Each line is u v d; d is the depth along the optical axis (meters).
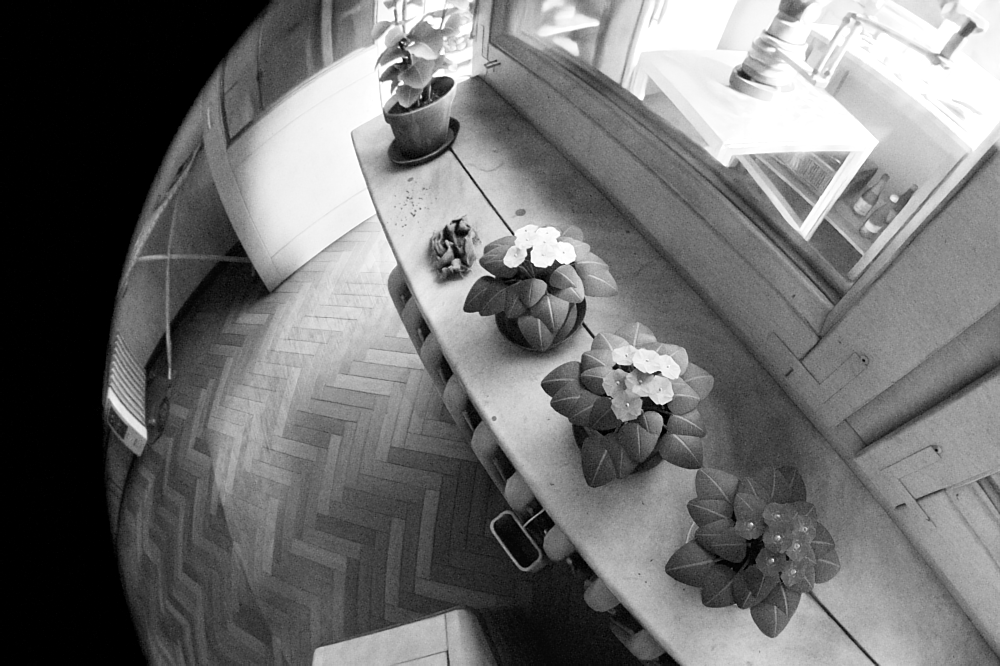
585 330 0.504
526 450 0.440
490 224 0.508
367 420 1.142
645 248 0.563
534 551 0.797
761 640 0.448
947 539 0.456
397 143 0.463
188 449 0.731
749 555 0.399
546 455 0.445
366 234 1.309
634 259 0.552
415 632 0.508
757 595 0.369
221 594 0.677
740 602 0.369
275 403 1.005
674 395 0.404
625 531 0.446
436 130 0.477
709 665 0.424
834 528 0.514
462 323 0.458
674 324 0.538
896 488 0.473
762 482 0.409
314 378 1.097
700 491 0.399
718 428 0.511
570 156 0.571
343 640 0.482
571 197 0.558
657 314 0.535
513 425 0.444
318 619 0.875
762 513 0.389
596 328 0.507
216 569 0.696
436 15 0.310
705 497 0.396
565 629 1.163
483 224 0.505
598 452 0.379
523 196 0.537
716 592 0.370
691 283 0.558
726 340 0.551
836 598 0.487
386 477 1.117
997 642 0.480
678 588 0.442
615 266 0.541
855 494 0.536
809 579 0.389
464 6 0.306
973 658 0.512
